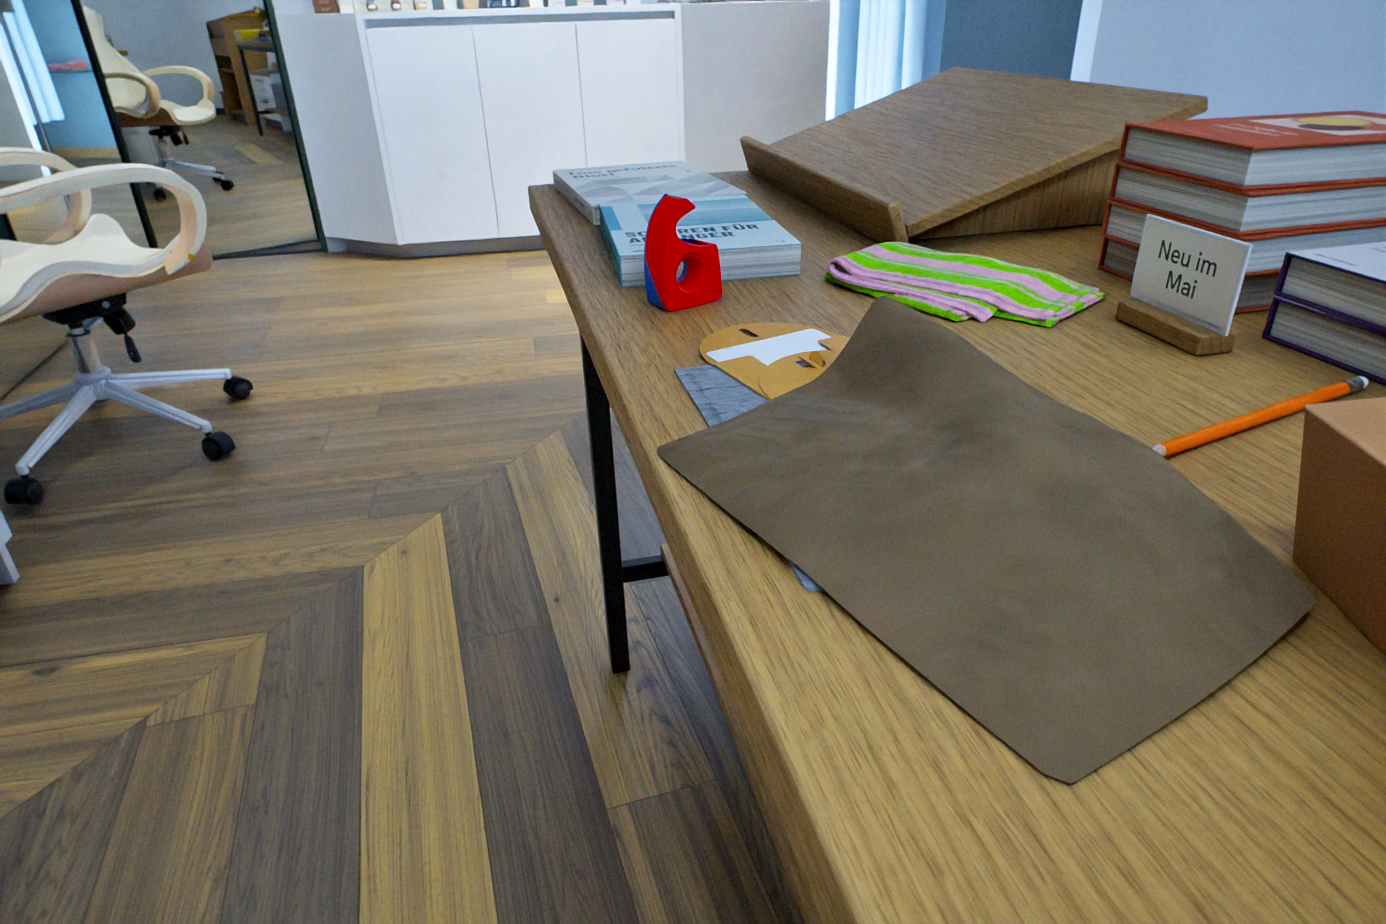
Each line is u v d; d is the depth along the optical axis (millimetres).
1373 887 227
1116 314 618
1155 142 661
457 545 1808
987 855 238
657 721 1353
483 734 1338
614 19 3596
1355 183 598
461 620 1587
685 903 1079
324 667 1484
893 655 311
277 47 3623
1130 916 222
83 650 1540
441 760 1294
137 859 1157
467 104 3605
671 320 642
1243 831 243
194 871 1138
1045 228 856
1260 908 223
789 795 272
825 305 665
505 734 1337
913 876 233
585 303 684
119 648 1543
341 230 3924
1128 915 222
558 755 1297
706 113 3738
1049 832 244
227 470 2130
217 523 1911
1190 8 1366
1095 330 601
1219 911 222
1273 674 298
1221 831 243
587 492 1989
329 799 1236
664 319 645
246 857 1155
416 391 2537
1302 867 233
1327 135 604
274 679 1460
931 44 2036
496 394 2503
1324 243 615
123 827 1203
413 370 2684
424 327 3042
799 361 554
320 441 2260
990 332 603
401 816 1207
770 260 729
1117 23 1349
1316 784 257
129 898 1106
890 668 305
